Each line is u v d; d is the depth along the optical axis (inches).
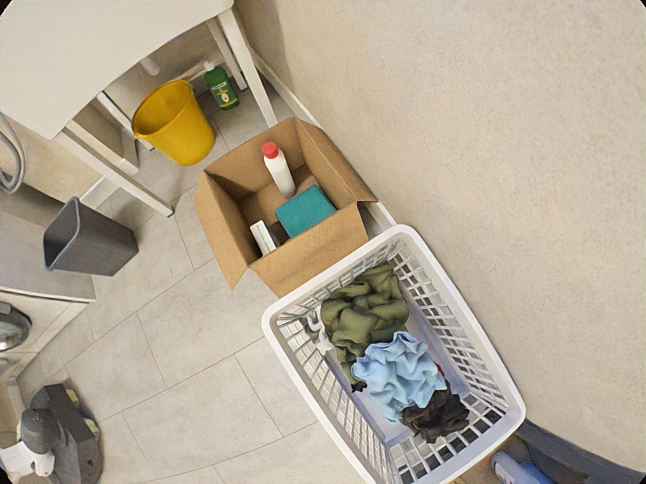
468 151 10.99
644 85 2.20
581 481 8.47
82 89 11.77
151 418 25.22
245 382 26.27
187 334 28.14
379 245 19.40
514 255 11.53
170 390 26.28
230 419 25.09
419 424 16.97
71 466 16.57
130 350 27.89
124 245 28.31
